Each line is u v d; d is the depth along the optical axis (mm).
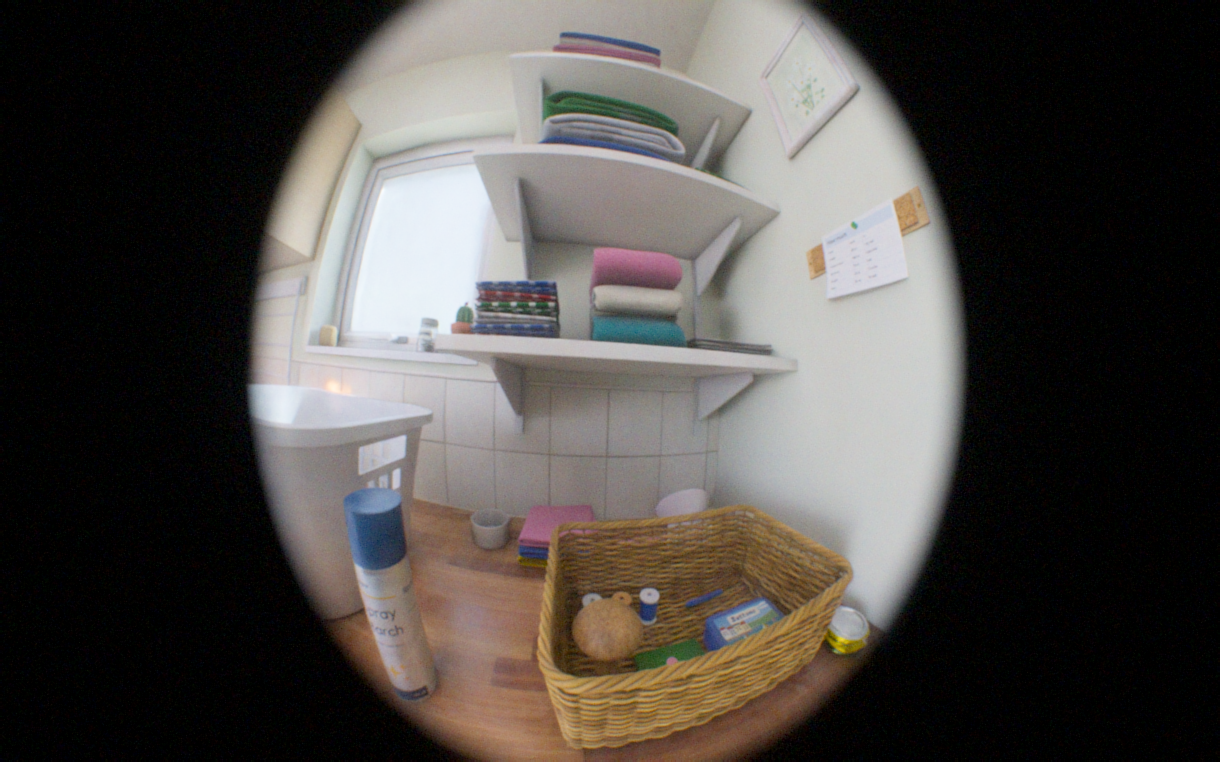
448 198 751
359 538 116
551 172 403
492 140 762
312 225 471
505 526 455
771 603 231
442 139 719
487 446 590
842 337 298
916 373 167
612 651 154
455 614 242
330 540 148
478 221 763
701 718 123
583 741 108
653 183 425
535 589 339
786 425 424
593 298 492
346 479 182
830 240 301
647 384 662
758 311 530
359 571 113
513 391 517
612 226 575
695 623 263
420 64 620
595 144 416
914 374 170
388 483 268
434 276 727
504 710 134
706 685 120
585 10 568
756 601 243
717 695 121
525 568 389
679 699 115
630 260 401
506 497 587
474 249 755
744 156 527
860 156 214
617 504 627
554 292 424
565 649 220
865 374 252
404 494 310
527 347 332
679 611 292
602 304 394
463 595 284
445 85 639
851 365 280
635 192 454
